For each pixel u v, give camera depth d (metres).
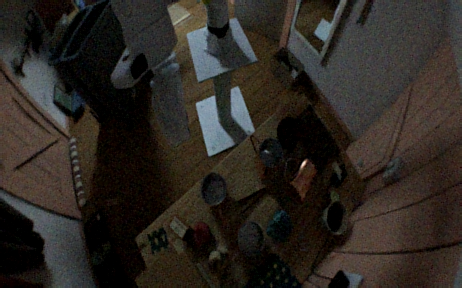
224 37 0.832
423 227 0.188
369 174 0.623
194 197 0.586
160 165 1.405
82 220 1.177
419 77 0.624
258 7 1.686
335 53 1.262
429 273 0.116
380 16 0.762
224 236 0.547
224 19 0.754
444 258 0.098
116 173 1.359
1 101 0.371
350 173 0.624
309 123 0.662
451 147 0.189
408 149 0.426
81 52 0.728
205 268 0.509
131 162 1.401
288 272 0.439
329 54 1.323
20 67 0.627
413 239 0.200
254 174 0.619
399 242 0.238
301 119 0.677
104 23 0.888
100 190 1.294
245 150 0.648
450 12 0.213
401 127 0.571
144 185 1.341
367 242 0.358
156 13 0.213
